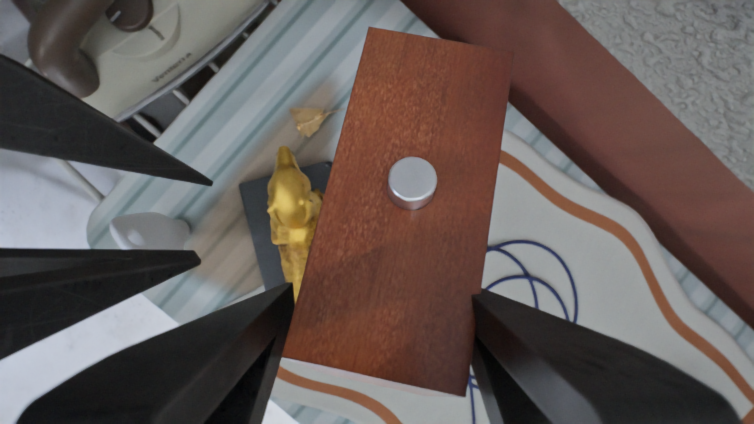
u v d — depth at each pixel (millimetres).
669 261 485
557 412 81
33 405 71
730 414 69
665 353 486
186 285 453
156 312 496
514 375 100
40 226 485
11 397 489
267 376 121
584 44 363
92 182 488
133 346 92
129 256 141
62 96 109
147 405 71
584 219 477
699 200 426
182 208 451
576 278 478
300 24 453
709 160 369
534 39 406
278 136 455
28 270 132
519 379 97
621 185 514
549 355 87
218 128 451
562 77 423
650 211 515
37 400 72
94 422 69
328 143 458
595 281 480
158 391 75
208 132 450
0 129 102
